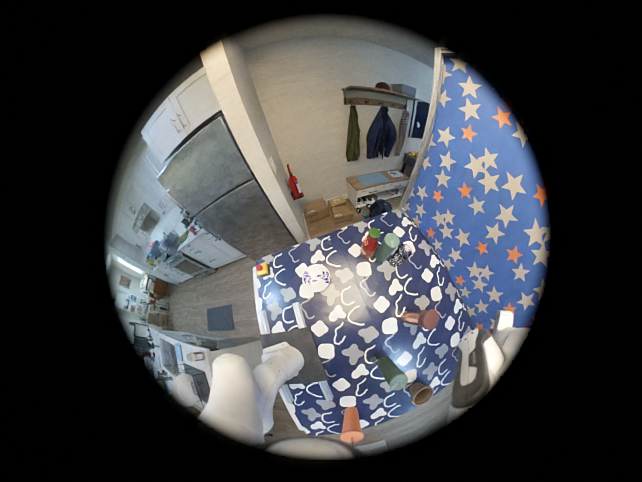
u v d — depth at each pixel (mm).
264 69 333
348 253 664
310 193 1848
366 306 498
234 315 1234
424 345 320
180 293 1441
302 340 416
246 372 131
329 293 560
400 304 469
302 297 564
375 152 1407
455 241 414
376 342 393
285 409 455
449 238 451
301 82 565
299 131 1037
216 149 423
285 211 990
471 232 307
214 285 1524
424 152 395
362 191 1624
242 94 259
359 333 433
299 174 1516
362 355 369
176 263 963
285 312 527
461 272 385
